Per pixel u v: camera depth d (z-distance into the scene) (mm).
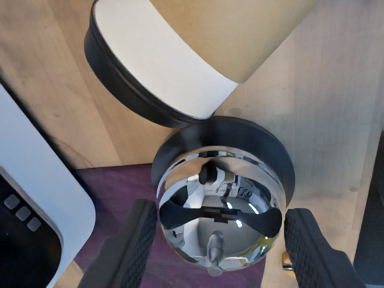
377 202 1361
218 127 164
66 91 178
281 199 154
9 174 173
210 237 140
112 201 235
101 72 97
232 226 136
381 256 1596
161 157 179
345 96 151
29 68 173
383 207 1374
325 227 215
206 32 83
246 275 270
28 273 171
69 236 203
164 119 105
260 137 164
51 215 193
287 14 86
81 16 148
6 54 169
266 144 165
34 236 177
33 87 181
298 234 128
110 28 90
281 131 170
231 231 137
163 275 296
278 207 147
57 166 202
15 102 191
